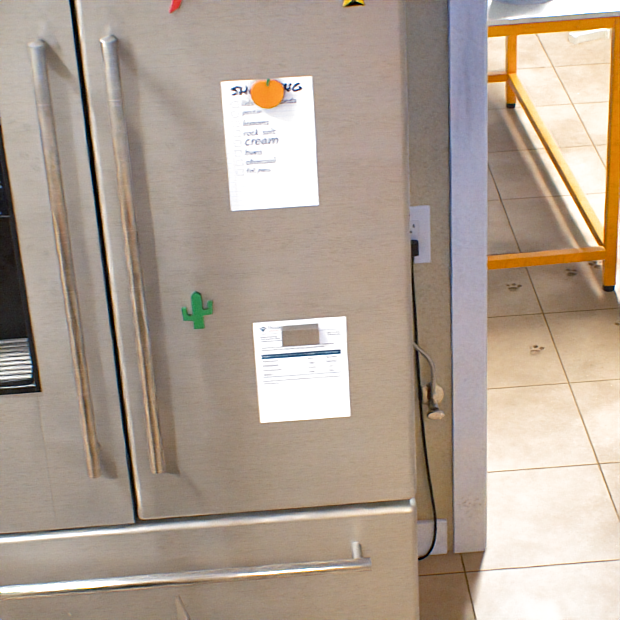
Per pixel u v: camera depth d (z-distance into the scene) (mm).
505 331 4624
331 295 2526
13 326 2659
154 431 2548
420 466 3658
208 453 2647
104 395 2580
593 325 4635
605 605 3590
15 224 2424
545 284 4851
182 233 2455
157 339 2539
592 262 4959
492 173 5532
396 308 2546
